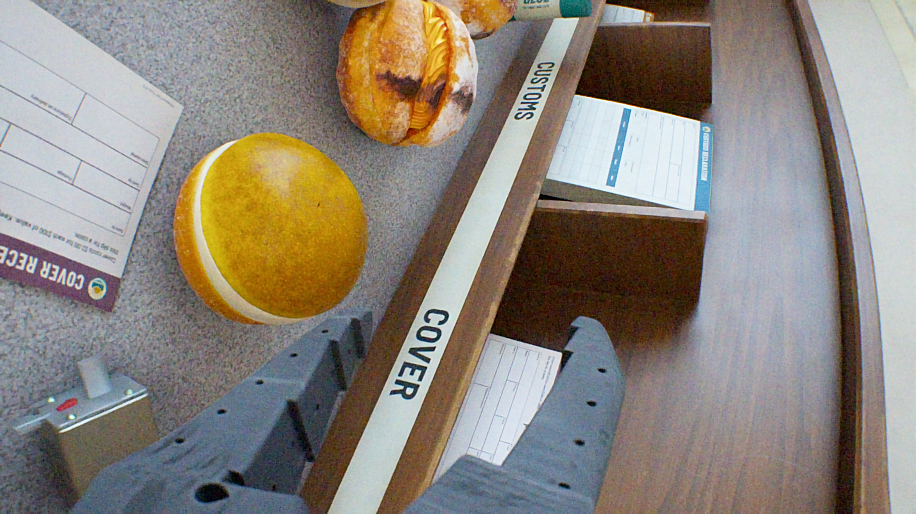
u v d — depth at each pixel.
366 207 0.357
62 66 0.158
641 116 0.554
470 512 0.051
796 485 0.317
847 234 0.394
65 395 0.169
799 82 0.581
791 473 0.325
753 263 0.449
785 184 0.491
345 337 0.109
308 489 0.311
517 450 0.075
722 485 0.340
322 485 0.310
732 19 0.711
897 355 0.353
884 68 0.566
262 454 0.076
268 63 0.261
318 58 0.296
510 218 0.408
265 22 0.253
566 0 0.490
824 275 0.414
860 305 0.348
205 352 0.243
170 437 0.074
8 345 0.150
